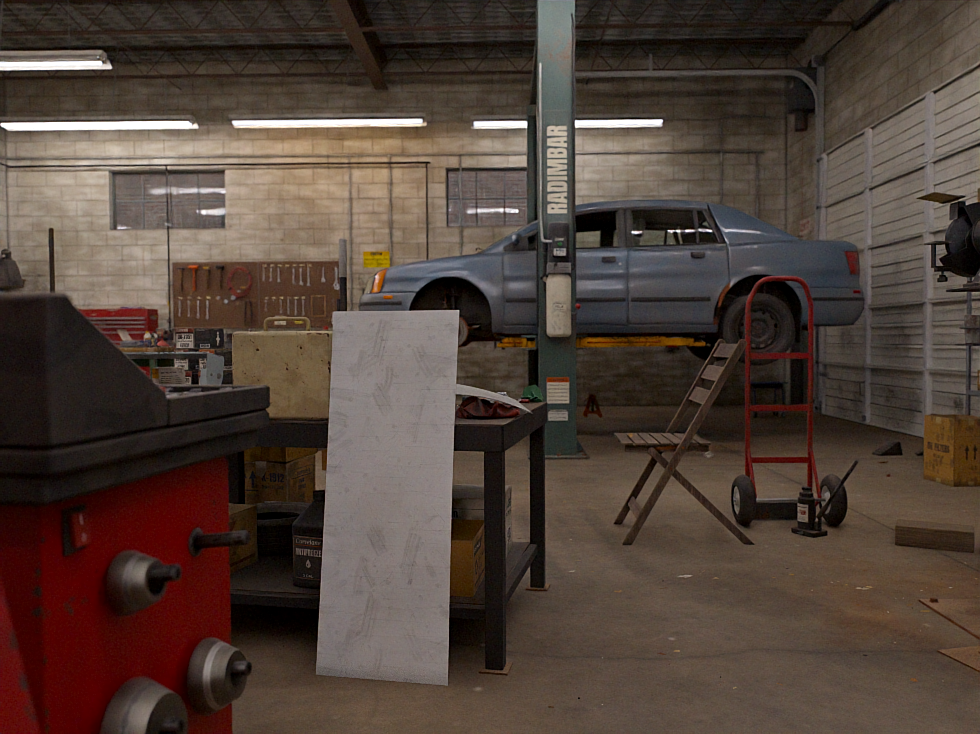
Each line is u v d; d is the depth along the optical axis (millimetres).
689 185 11148
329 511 2285
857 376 8896
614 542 3688
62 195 11277
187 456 1173
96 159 11254
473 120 10288
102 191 11267
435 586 2201
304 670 2275
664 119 10229
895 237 7914
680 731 1907
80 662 1001
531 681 2191
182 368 2498
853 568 3247
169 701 1083
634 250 7151
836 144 9452
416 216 11216
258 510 3096
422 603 2203
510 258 7156
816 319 7154
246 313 11267
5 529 942
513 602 2853
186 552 1237
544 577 3011
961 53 6860
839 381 9330
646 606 2801
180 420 1130
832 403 9582
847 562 3334
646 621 2652
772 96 11093
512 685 2167
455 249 11222
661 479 3619
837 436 7615
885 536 3767
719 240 7206
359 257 11245
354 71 11165
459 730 1919
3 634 710
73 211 11283
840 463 5971
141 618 1125
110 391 979
